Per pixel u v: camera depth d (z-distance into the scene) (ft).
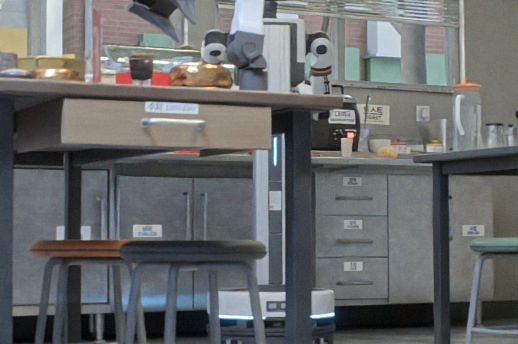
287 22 17.312
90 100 7.675
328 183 20.923
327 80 18.231
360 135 22.262
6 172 7.606
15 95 7.565
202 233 19.784
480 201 22.238
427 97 24.029
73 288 12.619
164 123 7.744
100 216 19.351
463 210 22.071
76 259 11.328
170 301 8.983
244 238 20.096
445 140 22.656
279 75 17.262
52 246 11.147
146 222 19.387
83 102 7.655
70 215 12.644
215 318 9.895
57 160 12.651
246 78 8.981
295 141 8.473
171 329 8.948
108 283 19.334
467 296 22.016
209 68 8.143
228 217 19.993
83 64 9.130
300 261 8.443
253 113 8.151
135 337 20.415
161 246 9.001
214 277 9.870
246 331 16.758
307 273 8.461
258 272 17.034
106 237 19.376
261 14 9.032
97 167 19.266
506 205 24.706
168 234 19.535
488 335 20.537
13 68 8.269
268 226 17.081
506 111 24.822
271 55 17.265
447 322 14.537
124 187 19.261
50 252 11.156
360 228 21.144
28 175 18.893
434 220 14.647
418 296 21.577
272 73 17.253
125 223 19.238
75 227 12.660
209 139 8.006
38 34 20.946
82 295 19.163
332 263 20.879
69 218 12.638
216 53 17.856
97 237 19.313
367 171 21.344
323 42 17.909
